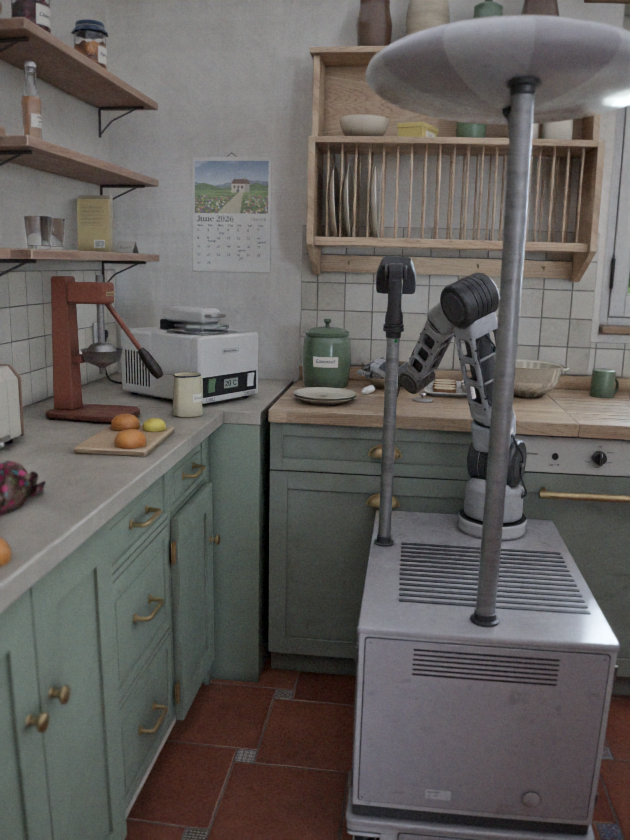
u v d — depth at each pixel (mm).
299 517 2248
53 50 1840
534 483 2132
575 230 2540
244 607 2297
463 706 1466
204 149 2665
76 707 1289
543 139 2276
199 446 2105
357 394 2441
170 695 1911
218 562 2276
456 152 2486
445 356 2705
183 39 2593
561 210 2561
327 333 2488
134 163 2705
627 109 2550
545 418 2119
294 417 2151
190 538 1985
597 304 2611
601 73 1242
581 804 1479
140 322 2828
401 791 1526
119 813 1499
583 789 1472
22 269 2143
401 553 1842
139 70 2633
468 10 2461
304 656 2407
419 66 1289
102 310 1965
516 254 1323
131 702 1617
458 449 2146
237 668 2345
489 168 2510
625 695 2306
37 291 2194
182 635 1921
